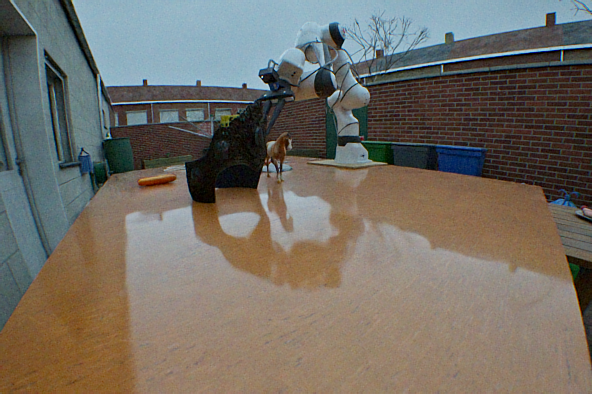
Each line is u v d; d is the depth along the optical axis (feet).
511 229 0.973
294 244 0.962
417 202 1.525
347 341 0.462
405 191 1.863
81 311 0.511
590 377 0.254
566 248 1.405
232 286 0.680
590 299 1.248
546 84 5.261
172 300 0.600
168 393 0.333
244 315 0.556
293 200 1.651
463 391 0.307
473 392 0.300
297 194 1.826
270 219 1.273
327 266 0.784
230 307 0.585
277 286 0.680
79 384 0.316
